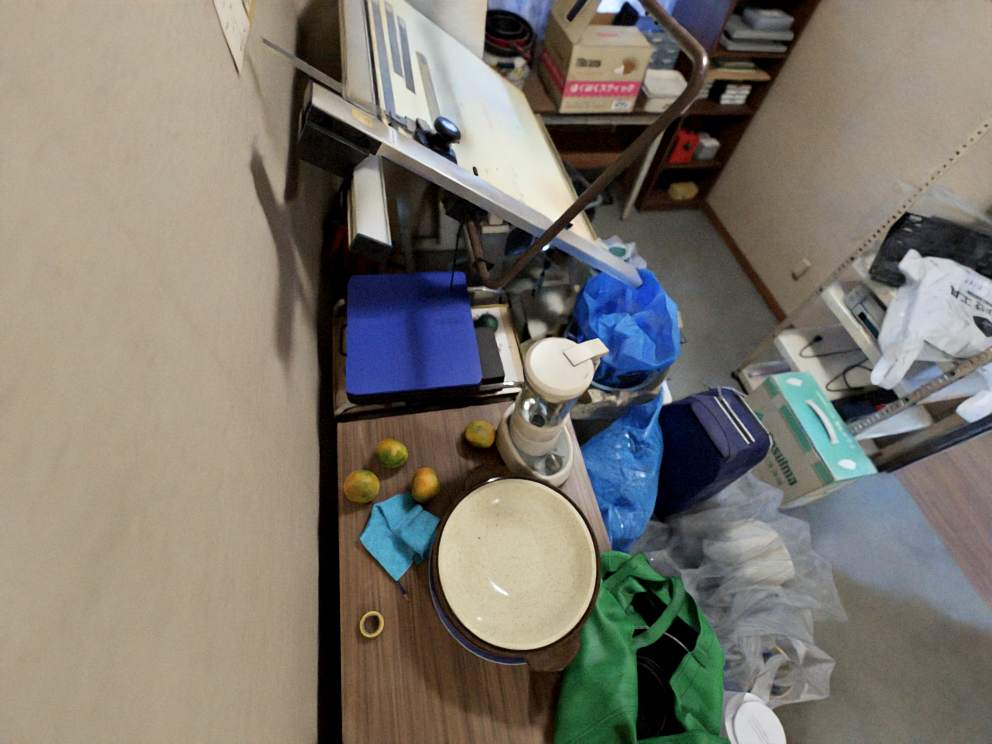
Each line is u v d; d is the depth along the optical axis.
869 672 1.649
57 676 0.303
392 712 0.870
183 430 0.508
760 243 2.670
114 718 0.351
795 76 2.333
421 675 0.908
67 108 0.375
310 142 0.847
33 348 0.313
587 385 0.879
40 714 0.287
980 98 1.631
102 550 0.359
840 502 2.012
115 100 0.446
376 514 1.050
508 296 2.258
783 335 2.038
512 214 1.112
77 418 0.347
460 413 1.241
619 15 2.224
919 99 1.814
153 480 0.439
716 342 2.455
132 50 0.488
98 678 0.339
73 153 0.376
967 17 1.642
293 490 0.932
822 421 1.740
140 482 0.418
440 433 1.202
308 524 1.025
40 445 0.310
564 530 0.996
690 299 2.616
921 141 1.823
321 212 1.775
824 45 2.167
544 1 2.341
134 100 0.481
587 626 0.912
